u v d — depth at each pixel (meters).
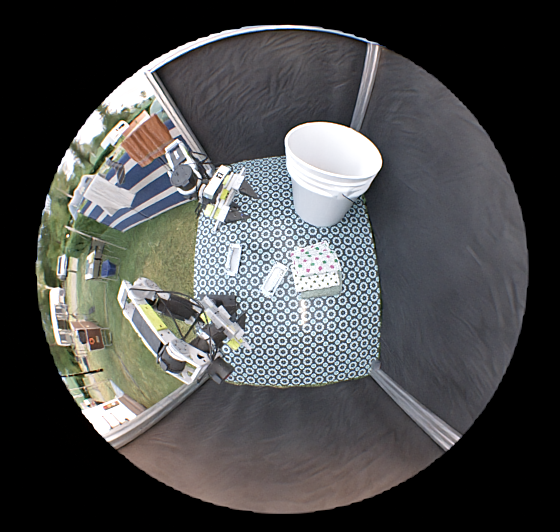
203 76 0.166
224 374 0.283
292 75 0.239
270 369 0.600
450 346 0.183
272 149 0.707
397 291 0.485
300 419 0.345
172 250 1.659
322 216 0.569
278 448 0.213
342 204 0.468
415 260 0.369
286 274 0.659
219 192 0.344
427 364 0.249
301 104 0.407
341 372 0.571
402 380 0.347
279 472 0.114
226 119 0.460
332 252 0.631
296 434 0.270
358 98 0.303
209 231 0.721
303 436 0.258
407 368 0.346
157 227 1.763
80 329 0.785
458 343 0.158
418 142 0.207
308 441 0.234
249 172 0.762
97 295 1.766
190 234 1.678
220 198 0.357
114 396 1.305
